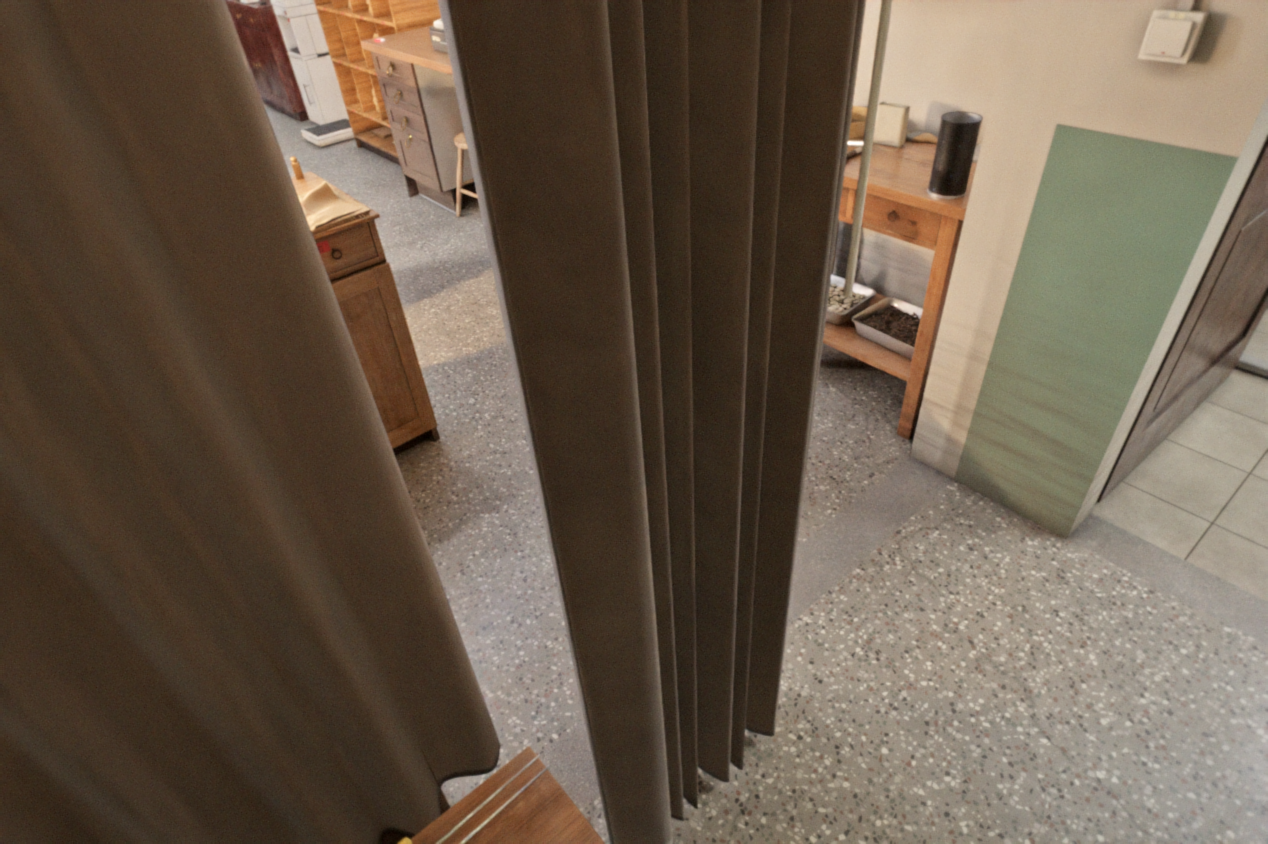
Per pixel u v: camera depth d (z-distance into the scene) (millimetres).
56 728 842
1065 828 1520
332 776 1275
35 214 641
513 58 585
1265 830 1490
